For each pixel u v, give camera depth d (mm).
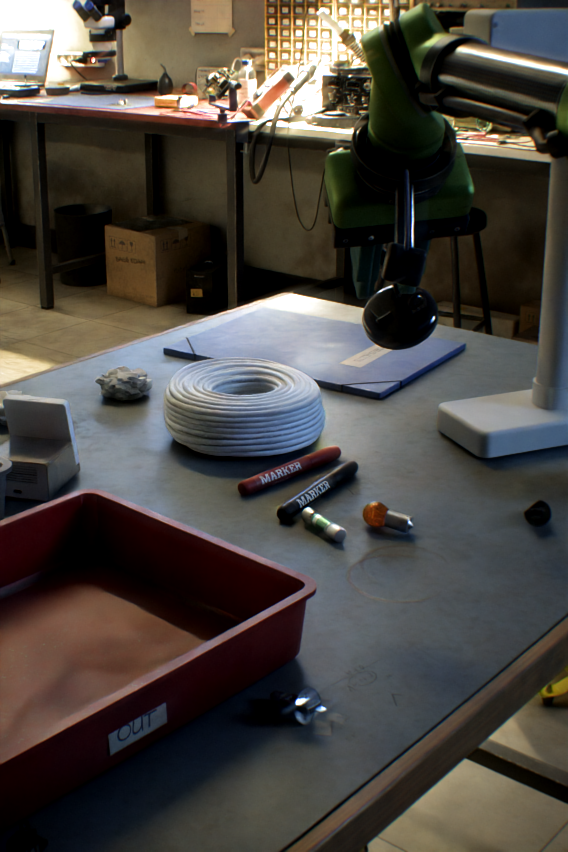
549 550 1034
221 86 3588
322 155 4389
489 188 3951
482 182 3963
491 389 1425
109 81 4792
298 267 4607
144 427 1337
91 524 1035
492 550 1038
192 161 4841
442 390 1426
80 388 1465
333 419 1345
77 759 734
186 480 1198
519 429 1223
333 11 4006
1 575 979
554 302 1234
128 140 5060
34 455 1158
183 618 940
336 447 1232
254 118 3742
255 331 1642
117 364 1548
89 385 1474
